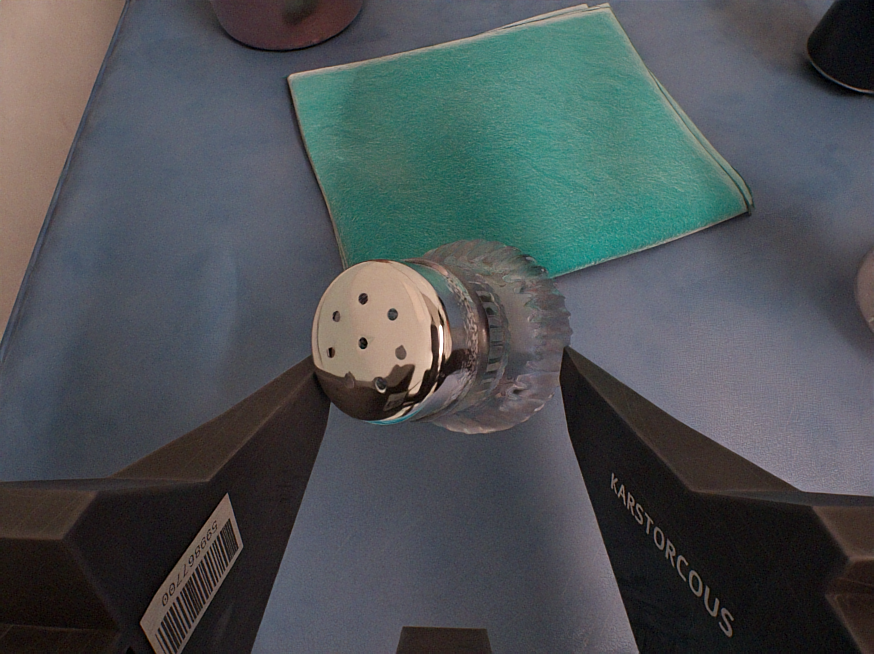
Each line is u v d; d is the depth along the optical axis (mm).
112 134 303
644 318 243
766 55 320
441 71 308
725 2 342
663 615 79
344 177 270
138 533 59
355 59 324
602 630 189
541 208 265
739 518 60
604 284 251
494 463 216
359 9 337
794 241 260
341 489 213
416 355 92
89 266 263
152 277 259
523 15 339
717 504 64
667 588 78
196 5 354
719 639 65
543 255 250
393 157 281
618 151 279
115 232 272
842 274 252
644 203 260
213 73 323
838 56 289
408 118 294
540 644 188
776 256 256
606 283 251
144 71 326
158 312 251
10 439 226
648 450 81
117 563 56
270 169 287
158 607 63
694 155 274
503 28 320
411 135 289
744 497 59
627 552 91
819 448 215
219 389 233
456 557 201
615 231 254
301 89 300
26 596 53
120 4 411
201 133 301
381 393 96
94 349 244
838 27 284
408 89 304
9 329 261
